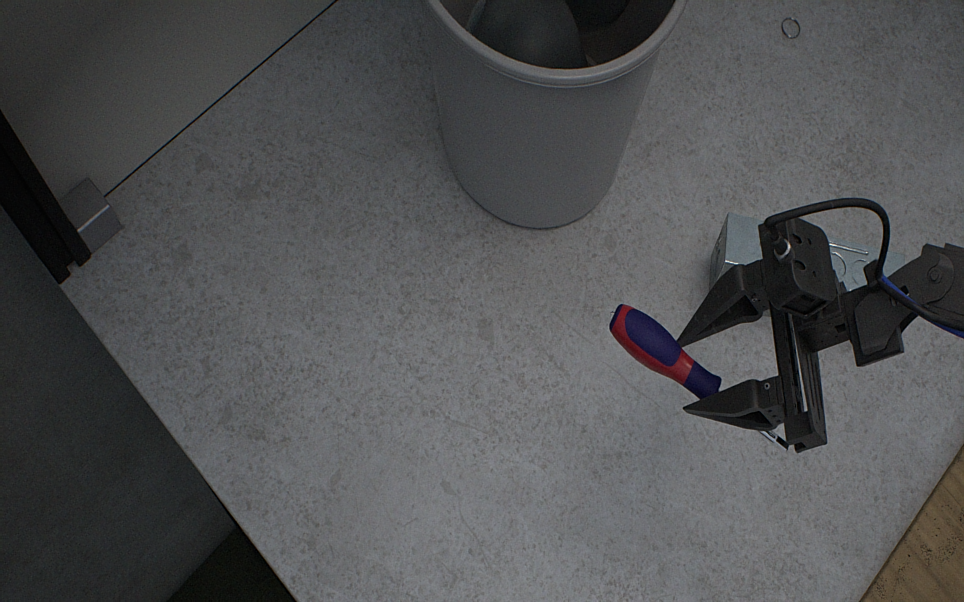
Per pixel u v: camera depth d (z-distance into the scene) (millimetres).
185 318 914
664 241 1016
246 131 979
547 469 926
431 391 930
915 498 975
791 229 600
